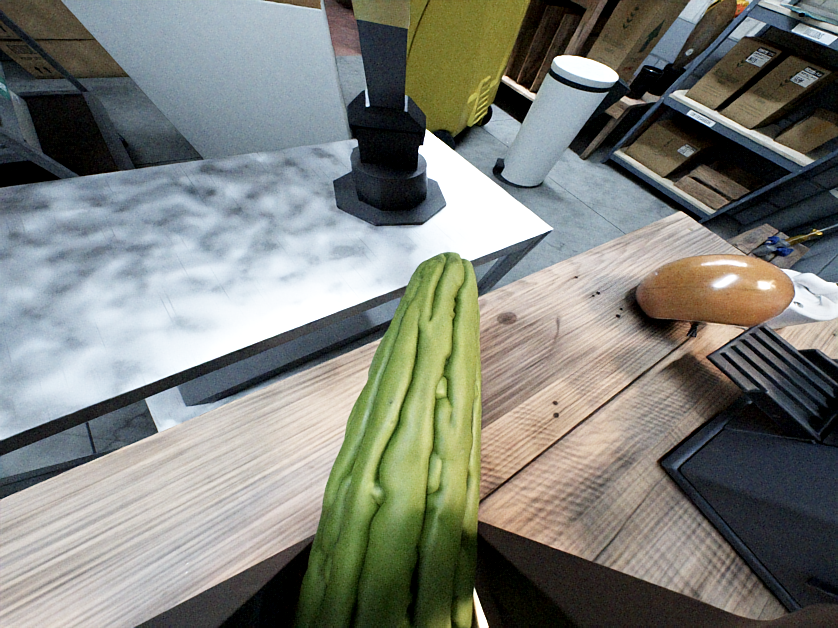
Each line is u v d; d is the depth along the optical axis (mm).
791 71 1247
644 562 131
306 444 134
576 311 205
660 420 171
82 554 104
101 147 1062
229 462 126
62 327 273
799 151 1383
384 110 280
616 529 137
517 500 136
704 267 161
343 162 481
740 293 147
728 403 185
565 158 2015
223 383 676
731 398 188
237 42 851
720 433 156
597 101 1206
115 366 263
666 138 1731
